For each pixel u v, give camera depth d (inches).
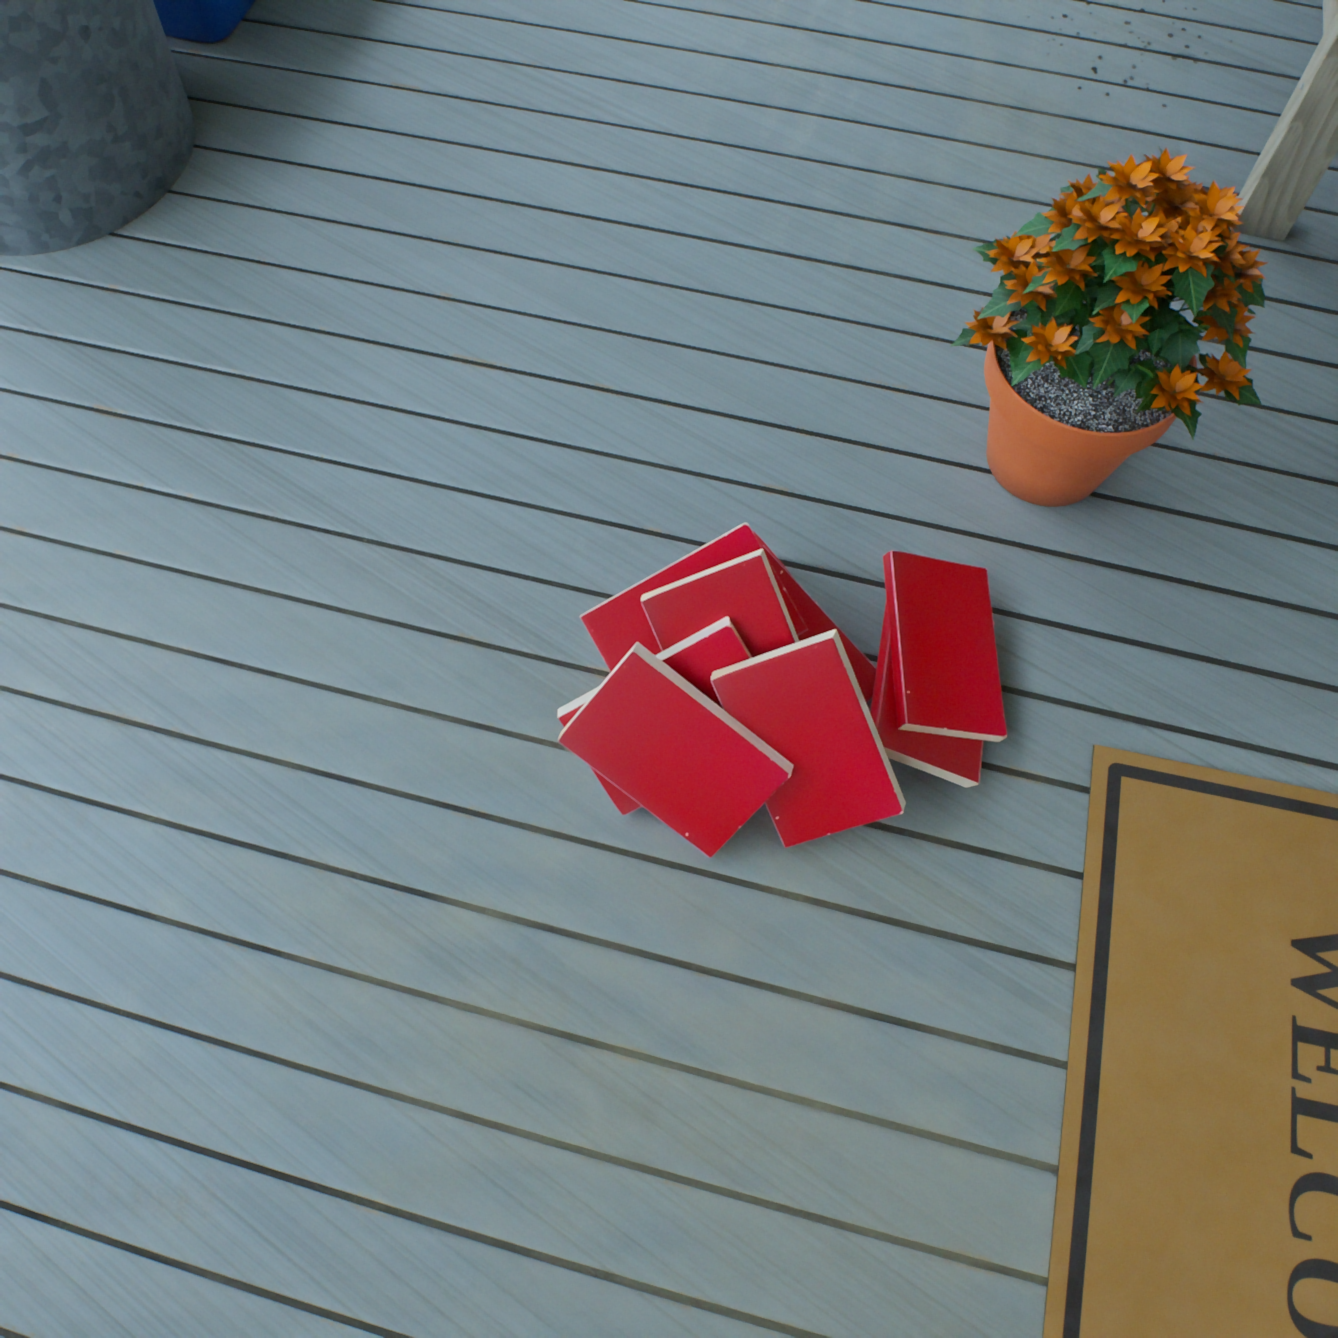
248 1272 35.88
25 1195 36.84
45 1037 39.05
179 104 56.23
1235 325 38.65
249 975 39.97
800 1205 36.69
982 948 40.32
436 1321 35.28
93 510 48.53
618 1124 37.80
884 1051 38.79
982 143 58.14
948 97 59.66
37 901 41.13
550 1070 38.56
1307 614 46.08
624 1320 35.29
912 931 40.57
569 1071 38.54
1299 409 50.62
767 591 39.62
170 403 51.01
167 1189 36.94
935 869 41.55
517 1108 38.03
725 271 54.26
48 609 46.44
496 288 53.84
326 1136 37.66
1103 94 59.76
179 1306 35.44
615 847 42.01
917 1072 38.48
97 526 48.18
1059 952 40.21
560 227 55.58
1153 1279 35.50
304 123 59.02
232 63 61.21
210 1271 35.92
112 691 44.80
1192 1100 37.83
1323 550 47.39
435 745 43.75
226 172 57.47
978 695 42.97
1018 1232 36.29
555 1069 38.57
